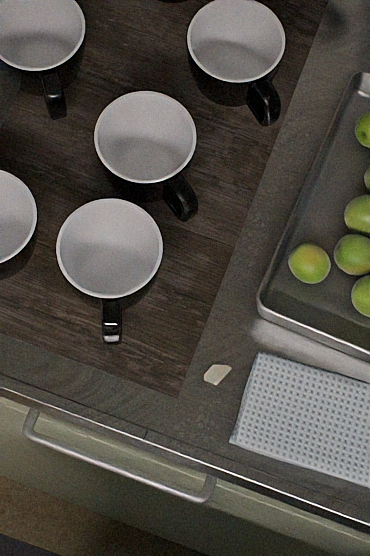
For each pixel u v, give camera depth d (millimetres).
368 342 995
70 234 973
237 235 1030
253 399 964
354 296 984
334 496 951
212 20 1055
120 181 976
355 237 992
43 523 1772
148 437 962
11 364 983
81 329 995
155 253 980
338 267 1019
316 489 953
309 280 991
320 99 1082
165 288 1010
